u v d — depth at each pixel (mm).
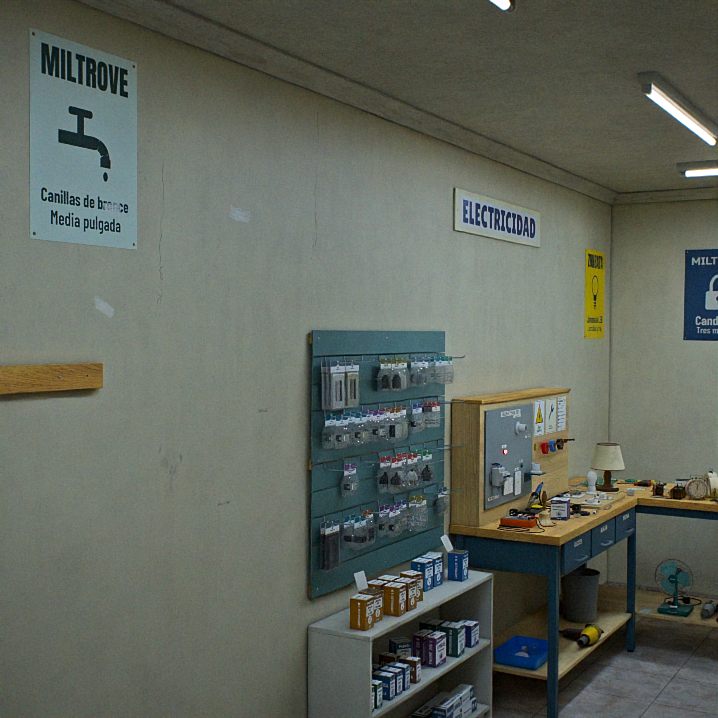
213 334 3318
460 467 4876
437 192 4725
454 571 4532
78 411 2813
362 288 4145
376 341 4212
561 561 4698
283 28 3250
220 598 3375
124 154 2948
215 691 3362
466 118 4597
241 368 3451
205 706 3318
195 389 3244
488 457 4891
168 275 3123
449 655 4428
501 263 5405
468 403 4850
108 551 2923
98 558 2889
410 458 4301
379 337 4233
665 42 3385
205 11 3083
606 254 7017
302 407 3779
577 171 6086
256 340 3522
